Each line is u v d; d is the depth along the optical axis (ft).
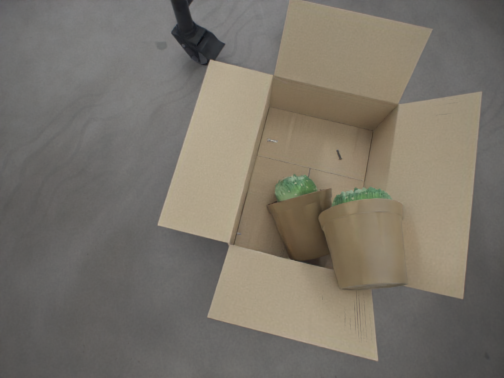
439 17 2.242
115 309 1.783
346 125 2.035
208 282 1.820
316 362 1.729
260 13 2.238
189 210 1.522
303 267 1.473
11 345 1.736
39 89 2.090
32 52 2.153
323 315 1.318
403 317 1.785
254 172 1.958
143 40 2.181
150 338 1.750
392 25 1.487
